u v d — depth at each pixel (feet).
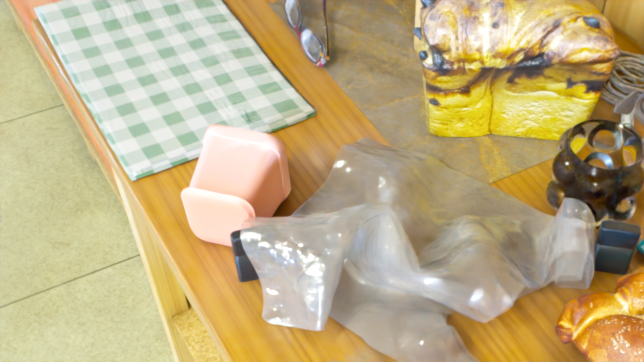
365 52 3.235
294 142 2.907
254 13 3.361
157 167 2.785
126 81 3.033
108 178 6.248
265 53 3.200
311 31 3.166
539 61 2.672
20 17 7.410
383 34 3.312
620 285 2.390
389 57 3.223
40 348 5.531
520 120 2.905
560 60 2.637
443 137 2.956
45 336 5.591
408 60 3.217
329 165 2.845
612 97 3.127
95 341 5.586
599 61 2.663
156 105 2.961
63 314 5.708
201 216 2.498
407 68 3.187
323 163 2.850
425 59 2.683
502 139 2.965
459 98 2.807
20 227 6.168
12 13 7.563
